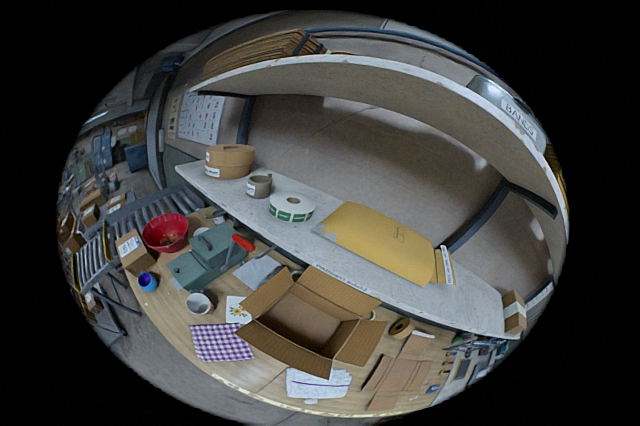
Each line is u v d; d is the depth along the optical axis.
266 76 0.161
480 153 0.166
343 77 0.132
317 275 0.519
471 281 0.268
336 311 0.520
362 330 0.399
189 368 0.350
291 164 0.519
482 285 0.259
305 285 0.536
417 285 0.232
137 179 2.136
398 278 0.239
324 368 0.241
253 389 0.172
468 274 0.294
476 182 0.248
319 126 0.394
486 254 0.295
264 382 0.223
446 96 0.070
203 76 0.165
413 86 0.088
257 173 0.459
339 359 0.293
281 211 0.278
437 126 0.192
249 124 0.501
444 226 0.360
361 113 0.316
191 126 0.691
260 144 0.533
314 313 0.573
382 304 0.681
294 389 0.200
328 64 0.094
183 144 0.883
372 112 0.301
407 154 0.325
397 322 0.560
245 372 0.248
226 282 0.588
